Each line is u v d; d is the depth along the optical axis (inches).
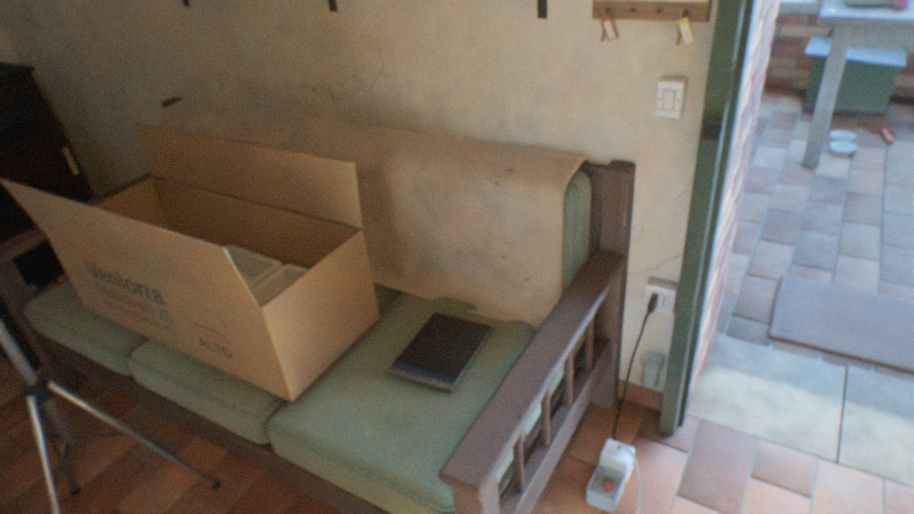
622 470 65.65
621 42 54.81
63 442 79.65
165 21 85.72
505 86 63.20
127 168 112.48
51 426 61.96
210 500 70.18
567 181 57.67
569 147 62.98
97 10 92.62
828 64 112.73
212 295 55.82
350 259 61.41
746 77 52.51
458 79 65.72
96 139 112.92
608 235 62.80
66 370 85.70
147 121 101.08
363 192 71.62
